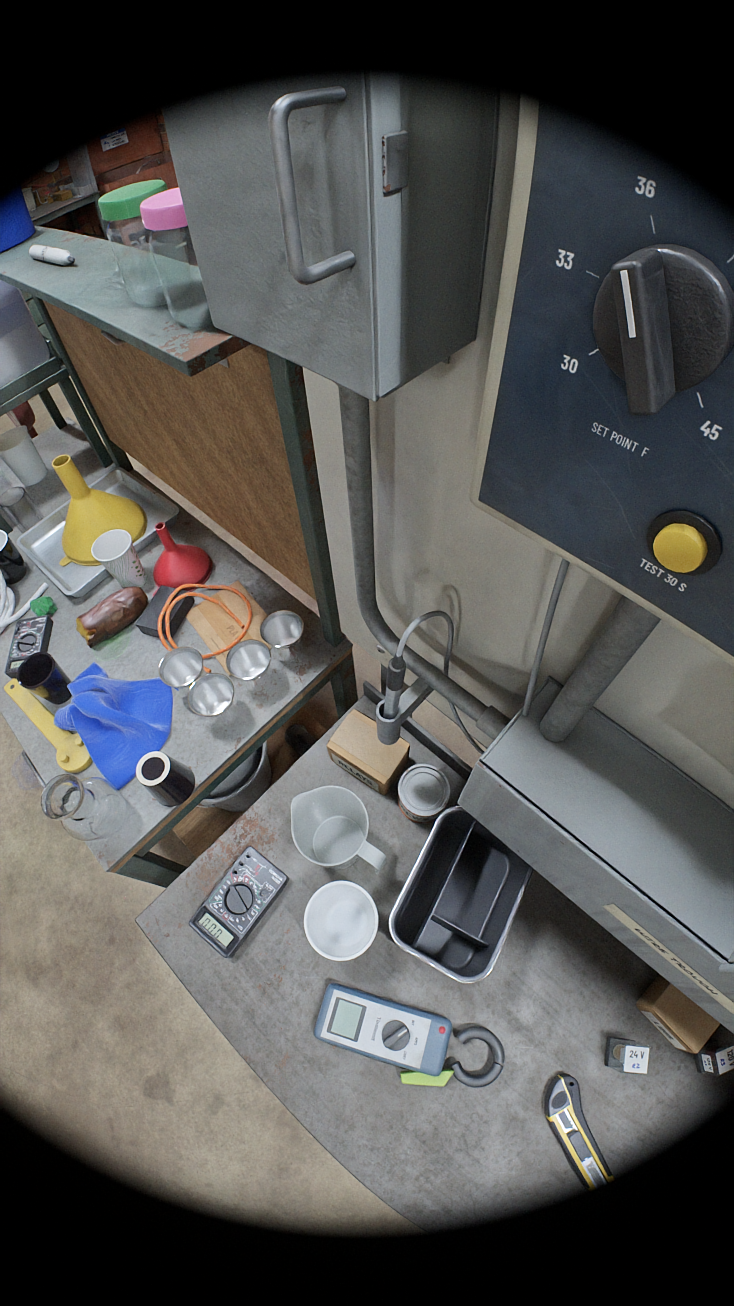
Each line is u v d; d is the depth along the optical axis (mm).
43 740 851
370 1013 559
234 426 642
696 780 374
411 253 194
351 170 159
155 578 1003
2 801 1608
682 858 346
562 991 582
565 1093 510
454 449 335
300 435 539
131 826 770
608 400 164
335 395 384
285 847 689
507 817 421
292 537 745
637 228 121
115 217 376
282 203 153
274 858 682
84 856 1511
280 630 907
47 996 1303
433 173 174
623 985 579
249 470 698
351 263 187
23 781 1643
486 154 184
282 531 757
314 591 826
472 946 610
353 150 152
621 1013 563
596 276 139
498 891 641
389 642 511
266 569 2067
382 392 232
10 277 555
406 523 431
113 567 935
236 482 759
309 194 178
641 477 174
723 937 316
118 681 879
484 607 431
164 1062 1220
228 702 868
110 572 956
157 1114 1151
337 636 897
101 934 1393
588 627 355
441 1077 527
